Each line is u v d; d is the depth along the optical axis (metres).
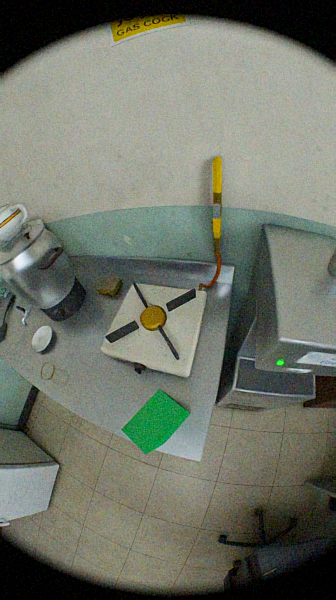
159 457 0.924
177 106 0.217
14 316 0.656
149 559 0.382
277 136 0.217
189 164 0.326
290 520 0.450
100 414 0.387
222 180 0.338
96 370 0.464
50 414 1.133
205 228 0.459
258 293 0.400
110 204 0.461
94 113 0.236
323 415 0.880
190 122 0.244
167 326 0.456
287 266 0.289
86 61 0.111
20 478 0.485
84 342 0.526
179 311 0.480
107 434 1.040
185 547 0.458
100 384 0.438
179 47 0.098
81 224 0.547
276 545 0.227
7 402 0.920
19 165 0.350
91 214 0.503
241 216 0.398
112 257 0.645
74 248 0.664
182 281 0.628
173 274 0.632
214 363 0.440
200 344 0.478
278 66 0.090
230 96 0.178
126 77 0.162
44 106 0.195
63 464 0.872
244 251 0.482
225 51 0.093
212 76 0.148
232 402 0.799
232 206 0.385
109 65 0.132
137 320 0.479
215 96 0.185
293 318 0.226
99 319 0.574
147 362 0.405
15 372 1.039
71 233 0.594
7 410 0.904
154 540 0.507
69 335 0.549
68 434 1.033
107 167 0.362
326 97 0.100
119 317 0.493
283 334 0.215
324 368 0.246
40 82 0.127
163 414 0.253
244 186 0.334
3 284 0.870
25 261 0.370
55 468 0.787
